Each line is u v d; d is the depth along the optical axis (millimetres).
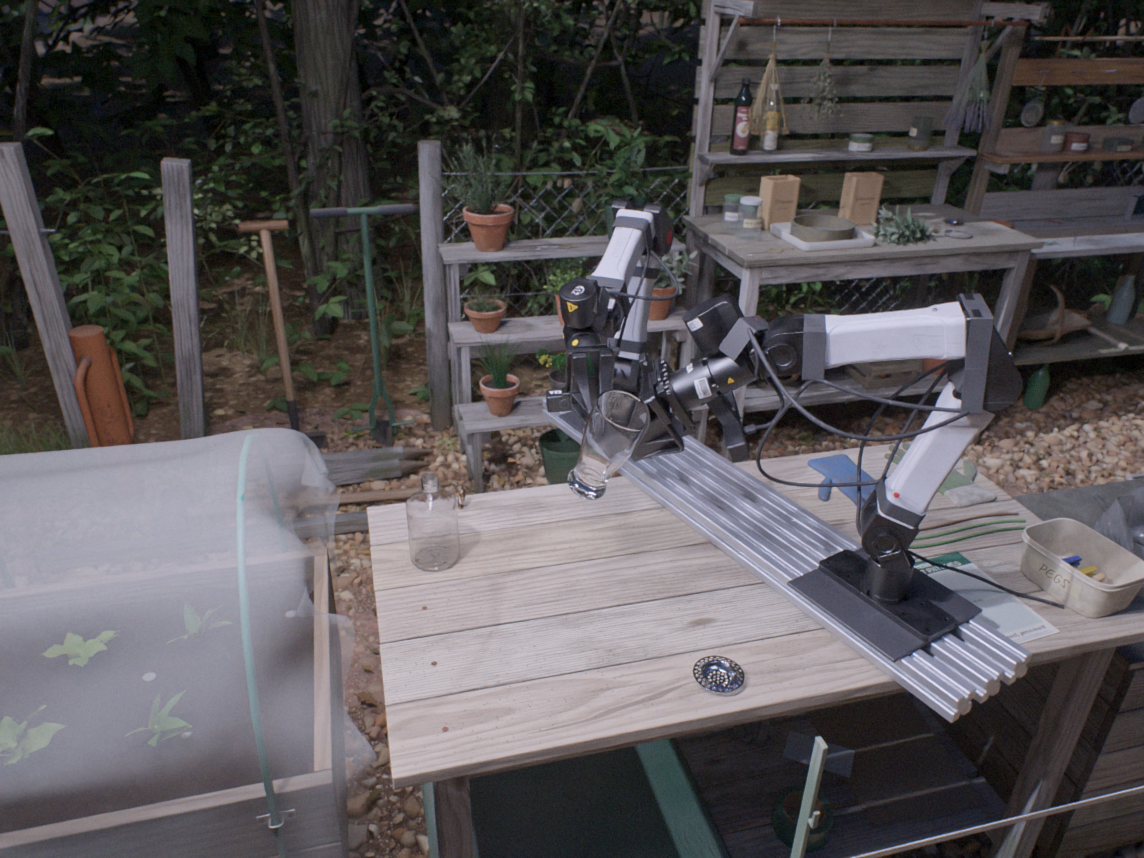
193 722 1186
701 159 3038
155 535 2722
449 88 3954
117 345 3219
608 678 1175
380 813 1858
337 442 3275
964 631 1220
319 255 4184
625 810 1602
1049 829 1724
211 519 2788
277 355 3592
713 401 1188
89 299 3070
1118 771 1627
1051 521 1415
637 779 1664
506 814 1588
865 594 1256
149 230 3217
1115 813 1699
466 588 1336
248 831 1055
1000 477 3167
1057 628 1290
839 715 1822
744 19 2680
